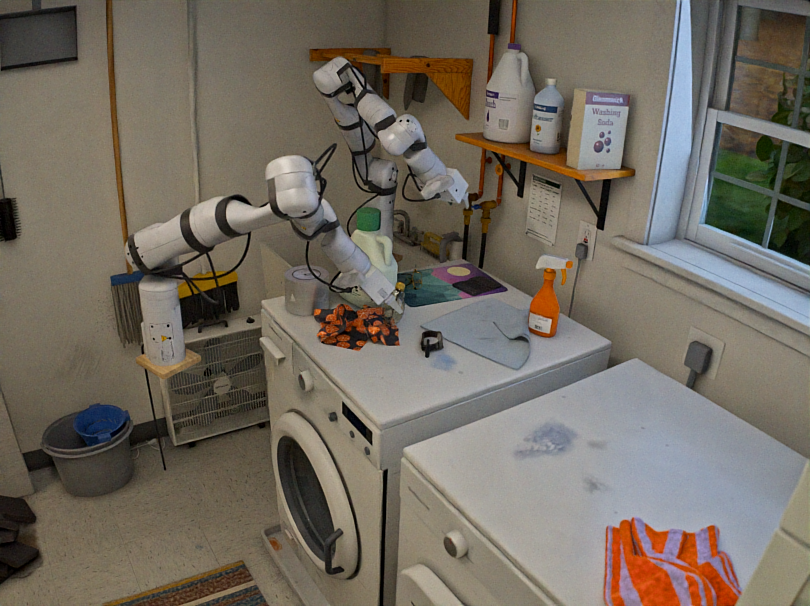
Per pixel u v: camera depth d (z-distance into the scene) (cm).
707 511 110.0
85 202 221.5
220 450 272.4
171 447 271.3
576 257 197.4
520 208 214.8
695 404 143.6
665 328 172.8
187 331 260.9
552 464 123.4
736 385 155.2
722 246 166.9
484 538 108.0
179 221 125.7
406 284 198.3
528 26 191.9
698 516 108.9
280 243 269.1
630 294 181.6
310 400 166.8
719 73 158.2
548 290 166.6
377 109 153.2
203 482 252.5
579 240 194.2
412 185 268.1
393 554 154.1
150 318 140.5
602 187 181.7
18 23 180.1
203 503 241.2
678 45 148.7
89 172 218.2
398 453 140.0
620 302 185.5
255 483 254.6
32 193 208.6
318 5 241.0
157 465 259.4
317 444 162.9
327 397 154.5
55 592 189.8
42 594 187.7
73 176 215.2
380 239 174.6
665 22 148.1
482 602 113.1
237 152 248.2
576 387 149.7
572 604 91.4
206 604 195.3
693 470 121.3
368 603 164.7
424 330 172.0
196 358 150.5
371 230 175.4
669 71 151.4
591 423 136.4
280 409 190.8
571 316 204.5
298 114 256.0
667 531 103.4
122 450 240.0
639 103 164.0
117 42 205.0
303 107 256.0
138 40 209.0
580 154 162.1
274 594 203.0
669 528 106.3
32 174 206.0
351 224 285.8
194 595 198.2
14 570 194.8
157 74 218.2
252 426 290.0
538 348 165.4
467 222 227.1
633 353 184.8
